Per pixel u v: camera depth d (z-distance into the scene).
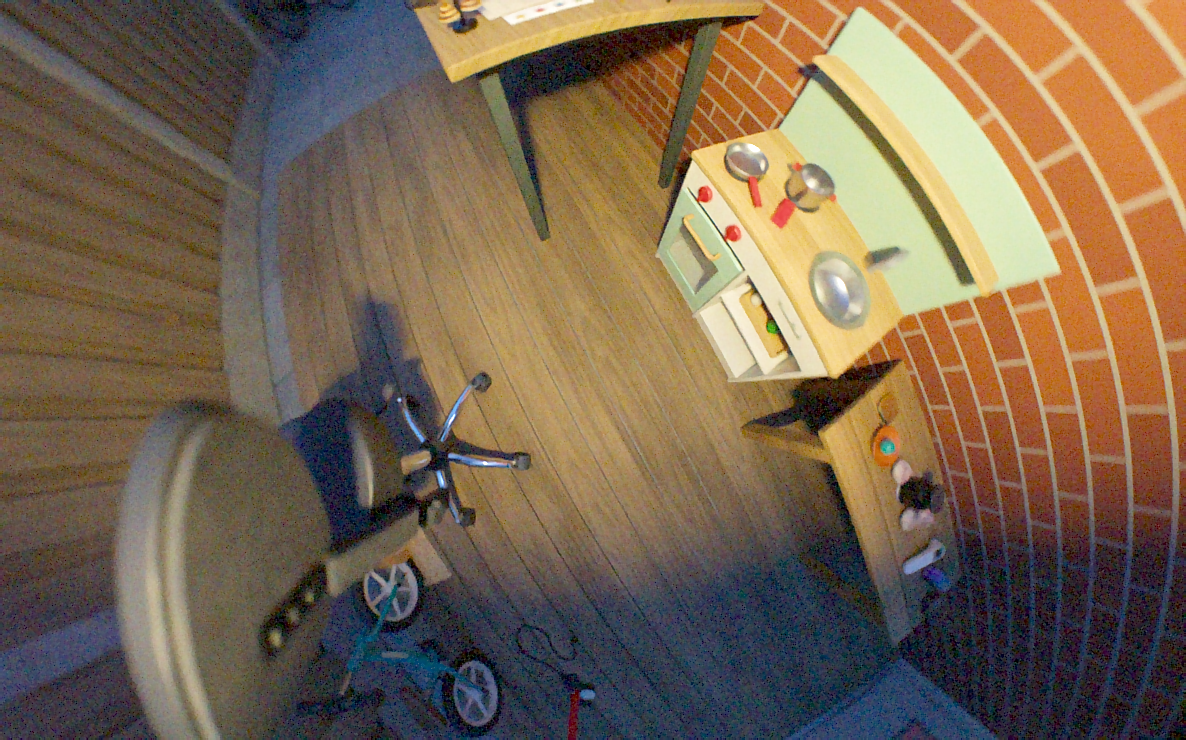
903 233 0.402
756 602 0.855
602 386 0.961
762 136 0.526
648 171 1.077
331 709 0.310
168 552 0.073
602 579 0.871
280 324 0.988
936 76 0.211
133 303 0.405
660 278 1.013
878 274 0.486
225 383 0.701
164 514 0.079
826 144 0.454
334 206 1.057
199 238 0.682
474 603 0.846
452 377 0.958
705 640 0.833
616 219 1.043
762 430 0.815
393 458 0.436
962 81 0.194
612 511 0.906
